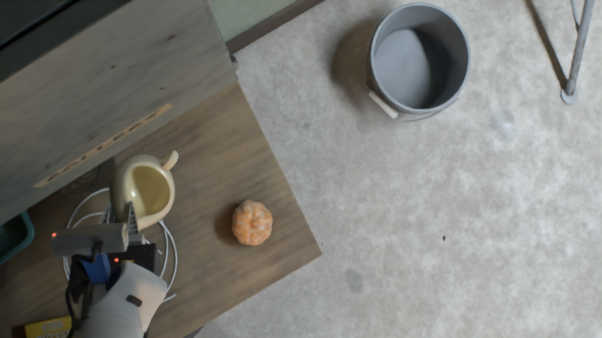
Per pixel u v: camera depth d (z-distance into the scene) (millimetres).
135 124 878
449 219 2482
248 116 1587
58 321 1538
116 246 1101
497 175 2485
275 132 2488
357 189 2484
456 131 2488
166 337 1577
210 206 1583
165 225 1582
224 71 885
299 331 2474
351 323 2475
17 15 507
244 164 1585
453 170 2486
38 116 631
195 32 667
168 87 803
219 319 2475
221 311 1579
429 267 2479
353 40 2495
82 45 533
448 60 2462
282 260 1581
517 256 2480
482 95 2491
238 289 1580
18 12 507
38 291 1579
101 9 509
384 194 2484
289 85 2491
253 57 2493
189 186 1584
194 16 621
